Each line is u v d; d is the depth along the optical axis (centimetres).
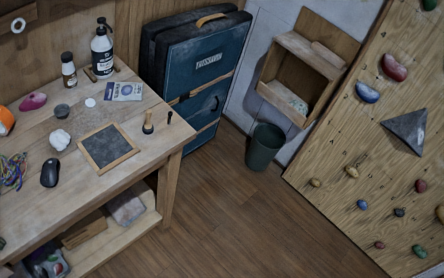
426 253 131.6
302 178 185.5
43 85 94.3
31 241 61.2
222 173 194.6
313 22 135.6
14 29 63.2
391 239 150.6
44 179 70.0
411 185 126.9
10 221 61.3
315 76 151.6
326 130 154.5
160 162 100.6
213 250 159.5
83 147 81.6
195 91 146.2
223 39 131.8
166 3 117.0
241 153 208.7
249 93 196.1
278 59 156.1
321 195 179.9
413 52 98.5
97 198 75.5
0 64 72.0
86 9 87.3
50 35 82.6
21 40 73.8
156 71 118.0
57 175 72.5
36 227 63.2
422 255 131.4
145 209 142.7
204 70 139.1
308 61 129.2
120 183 80.2
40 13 73.2
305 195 190.8
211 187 186.1
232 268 154.7
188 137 94.4
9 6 61.4
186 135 94.6
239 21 131.3
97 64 96.5
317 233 179.8
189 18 121.1
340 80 139.0
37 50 82.1
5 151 73.7
